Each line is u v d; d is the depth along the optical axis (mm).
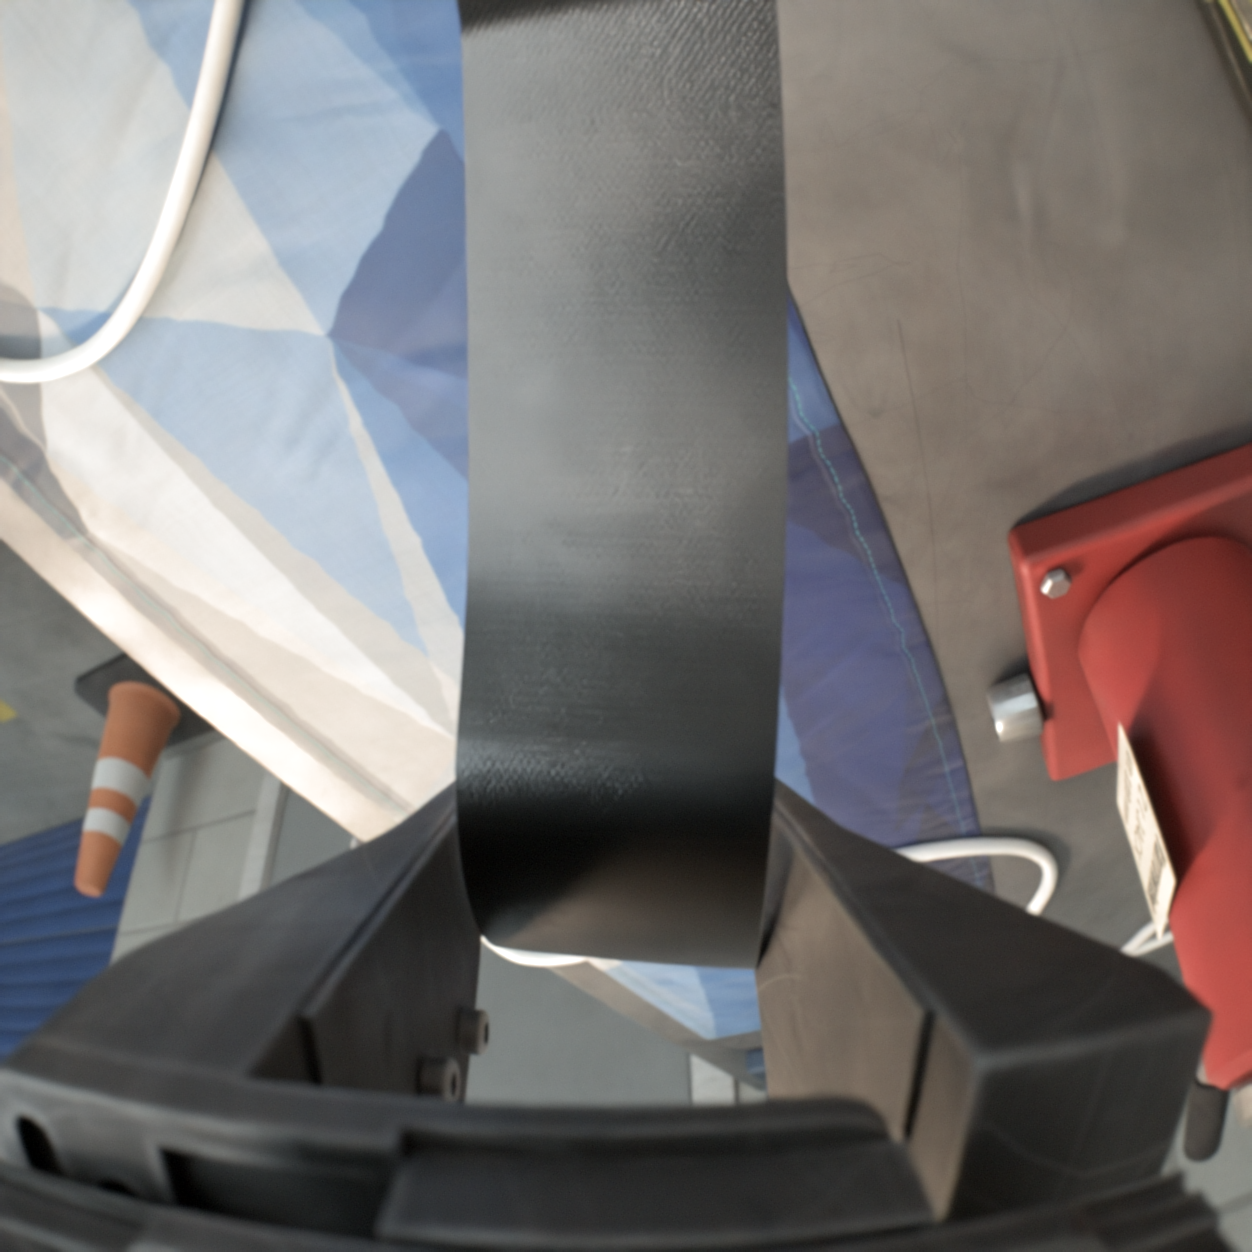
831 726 326
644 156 88
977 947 66
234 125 165
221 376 215
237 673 302
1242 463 221
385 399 222
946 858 409
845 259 195
